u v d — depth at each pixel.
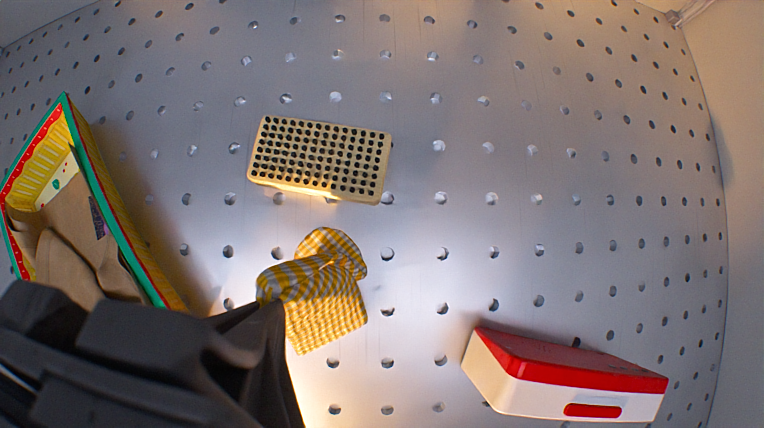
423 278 0.281
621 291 0.282
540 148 0.298
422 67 0.305
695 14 0.291
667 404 0.264
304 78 0.301
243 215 0.284
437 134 0.297
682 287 0.284
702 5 0.266
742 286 0.257
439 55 0.308
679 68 0.324
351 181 0.261
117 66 0.302
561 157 0.298
